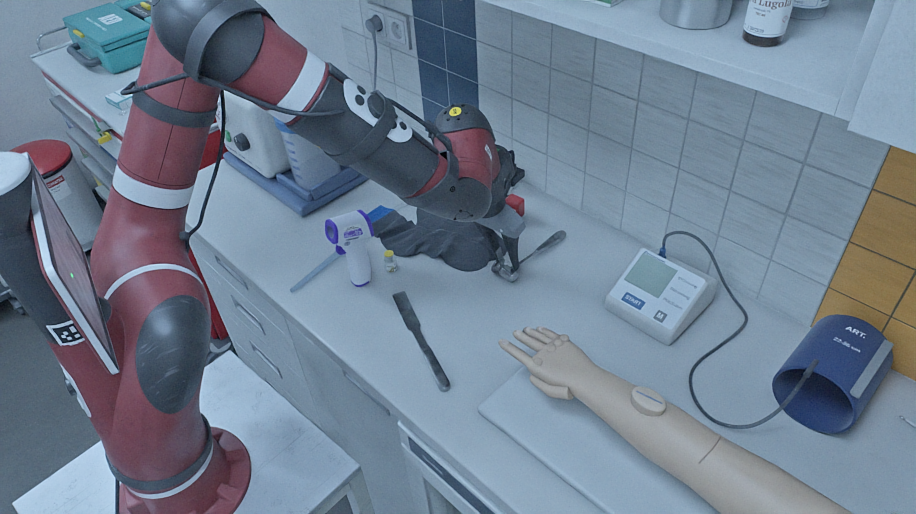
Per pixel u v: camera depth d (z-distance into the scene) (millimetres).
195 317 853
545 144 1397
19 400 2251
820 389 1051
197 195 1540
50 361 2376
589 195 1381
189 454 934
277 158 1492
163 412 844
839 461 960
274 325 1492
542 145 1405
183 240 972
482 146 965
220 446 1096
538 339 1025
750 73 672
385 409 1222
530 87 1342
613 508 906
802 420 1011
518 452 1000
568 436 993
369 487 1641
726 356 1114
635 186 1275
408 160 835
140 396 828
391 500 1547
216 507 1015
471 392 1087
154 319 826
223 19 673
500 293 1252
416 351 1157
